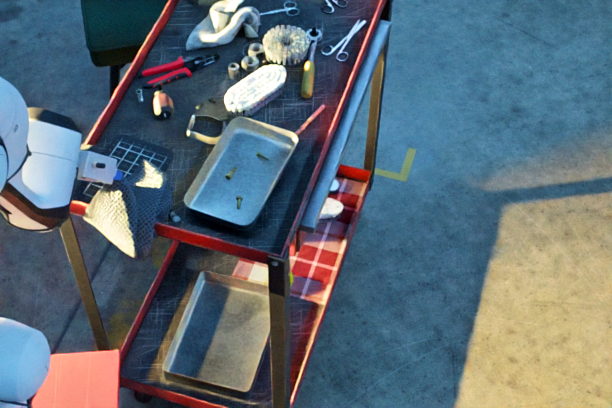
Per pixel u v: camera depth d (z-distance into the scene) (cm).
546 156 305.4
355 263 280.9
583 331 267.7
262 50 208.5
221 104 201.4
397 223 289.5
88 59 330.4
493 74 326.8
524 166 302.9
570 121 314.3
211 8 216.0
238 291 258.3
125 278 277.5
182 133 196.6
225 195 185.4
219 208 183.5
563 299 273.8
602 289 275.9
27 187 139.2
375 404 254.3
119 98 200.9
